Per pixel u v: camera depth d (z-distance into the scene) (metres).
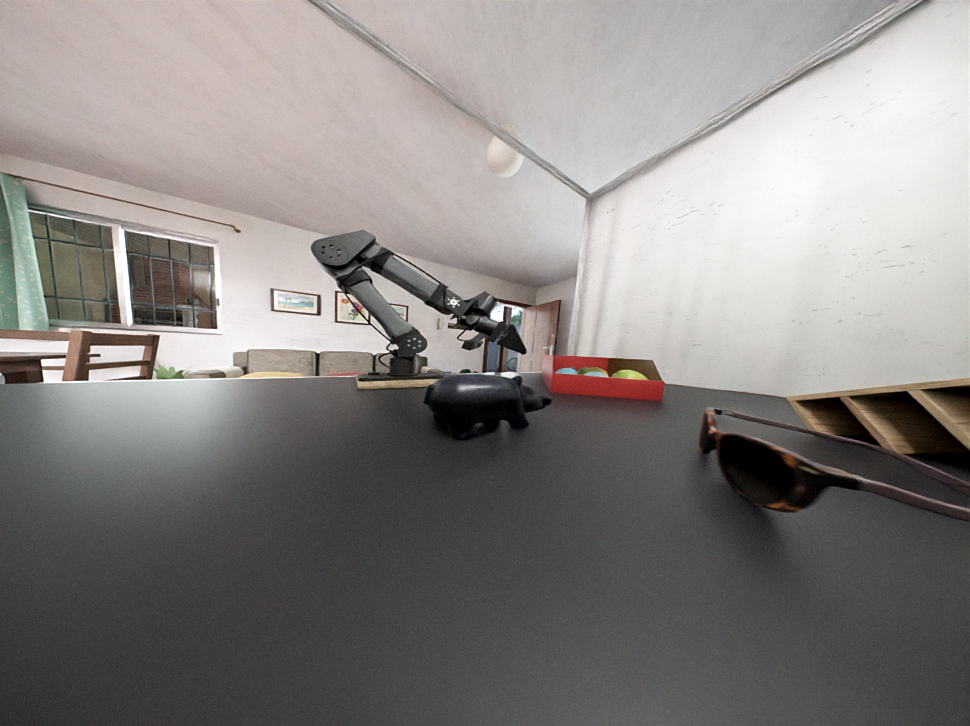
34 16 0.842
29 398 0.254
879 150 0.429
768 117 0.543
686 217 0.680
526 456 0.164
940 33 0.389
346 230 2.308
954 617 0.069
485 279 3.491
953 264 0.376
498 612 0.065
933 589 0.078
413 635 0.059
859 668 0.056
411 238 2.416
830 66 0.477
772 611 0.069
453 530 0.094
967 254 0.368
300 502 0.107
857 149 0.448
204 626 0.059
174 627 0.059
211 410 0.239
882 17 0.413
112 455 0.141
